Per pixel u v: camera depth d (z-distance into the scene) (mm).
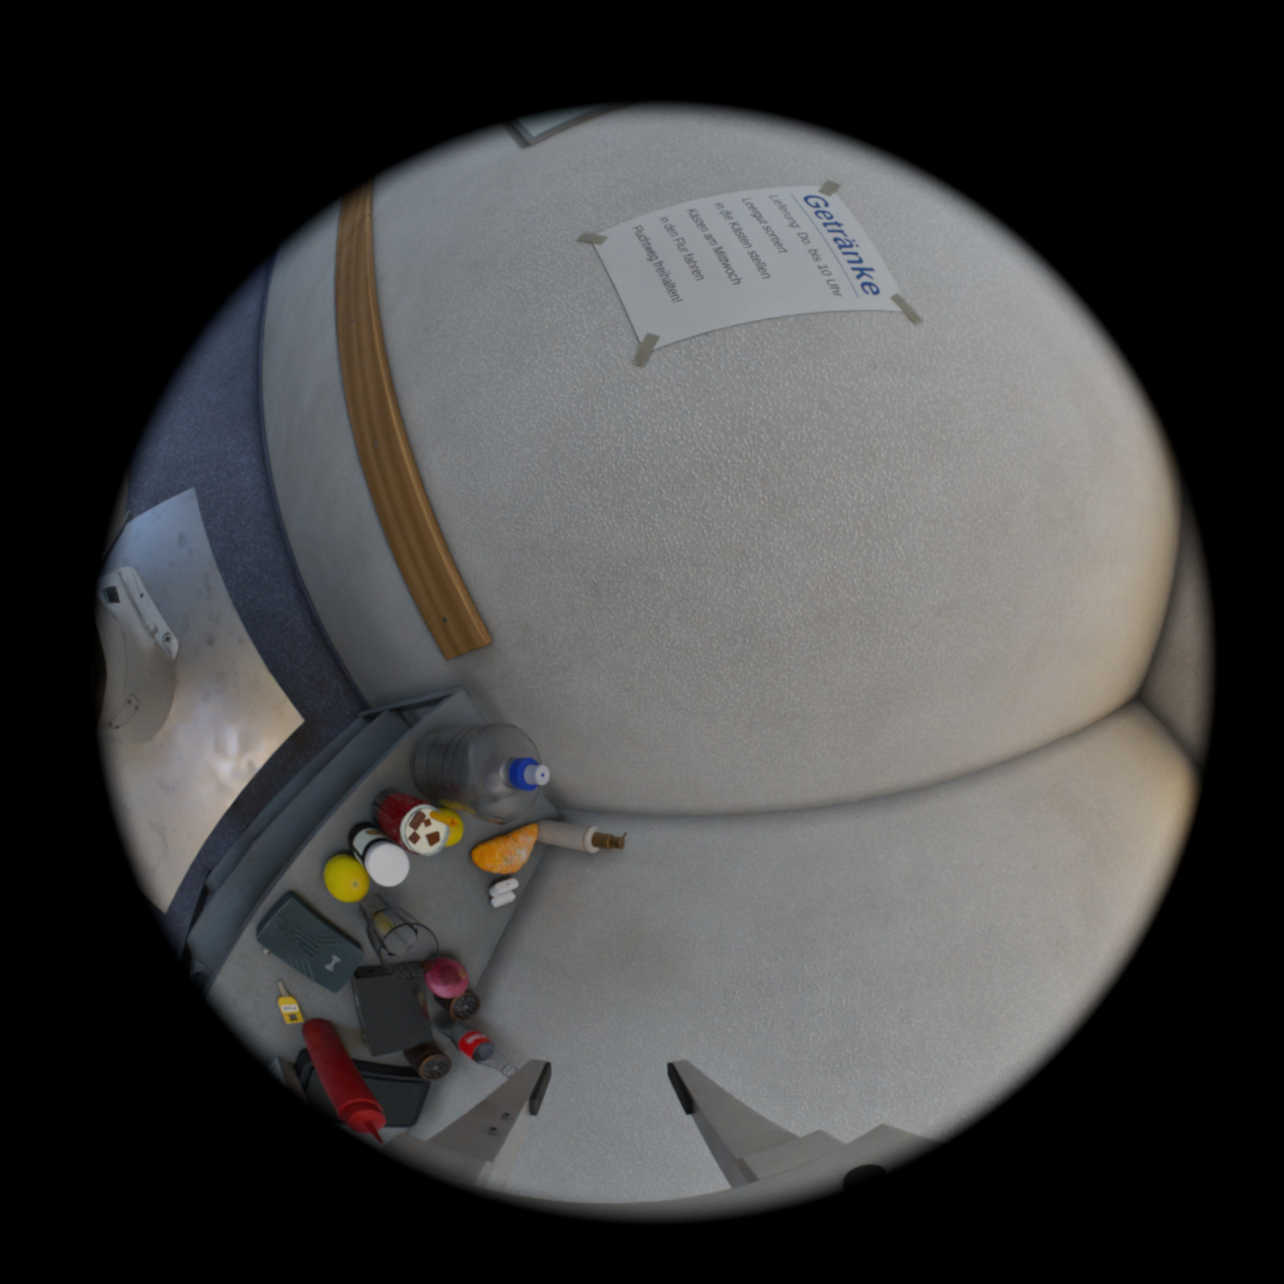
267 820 317
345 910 169
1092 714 179
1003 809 250
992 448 134
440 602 402
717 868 439
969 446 148
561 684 448
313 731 592
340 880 163
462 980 223
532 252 117
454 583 376
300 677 573
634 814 607
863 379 158
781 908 335
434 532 341
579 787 601
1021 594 192
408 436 277
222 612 120
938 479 182
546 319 179
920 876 267
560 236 103
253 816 298
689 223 86
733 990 245
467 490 313
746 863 428
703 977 276
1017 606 201
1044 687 222
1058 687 208
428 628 469
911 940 197
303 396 217
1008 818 233
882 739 358
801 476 232
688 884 429
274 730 188
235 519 281
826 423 197
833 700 348
